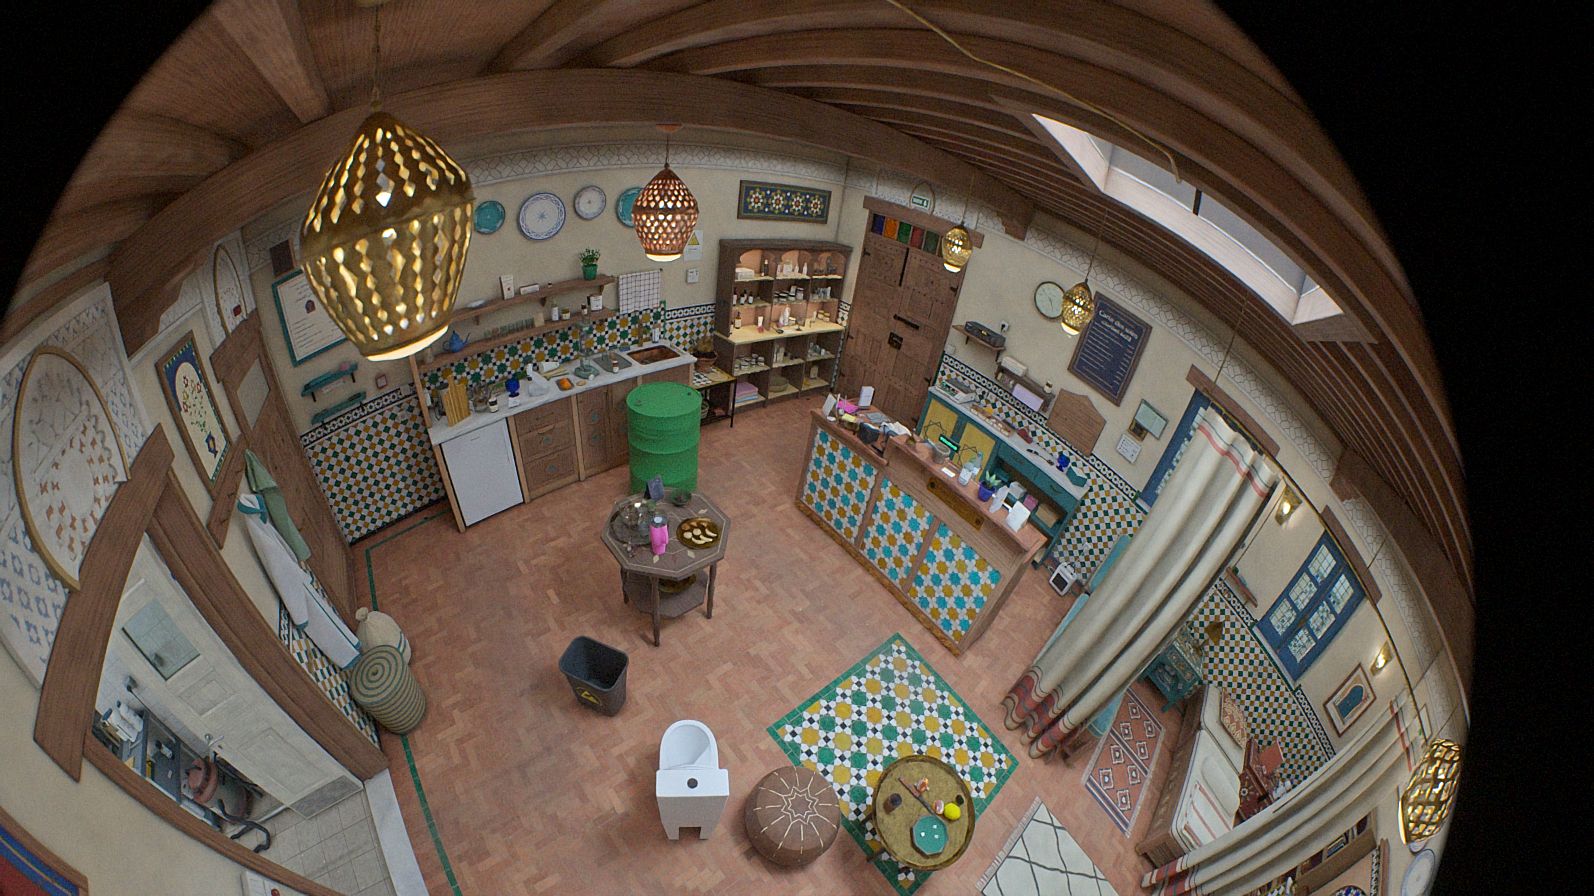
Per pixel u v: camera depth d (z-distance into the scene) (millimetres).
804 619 3413
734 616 3386
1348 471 896
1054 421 3501
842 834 2483
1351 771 612
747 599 3490
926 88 792
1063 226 2471
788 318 4876
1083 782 2665
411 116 724
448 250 601
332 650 2113
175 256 443
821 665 3182
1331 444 1080
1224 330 1685
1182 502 1445
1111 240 2154
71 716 254
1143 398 2644
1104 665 2119
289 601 1720
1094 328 2746
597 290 3573
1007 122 853
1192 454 1395
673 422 3366
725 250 3863
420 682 2850
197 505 1041
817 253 4262
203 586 1121
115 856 276
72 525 312
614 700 2683
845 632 3366
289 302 1977
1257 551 2078
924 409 4345
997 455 3915
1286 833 1020
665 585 3025
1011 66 422
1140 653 1882
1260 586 2117
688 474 3810
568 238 3083
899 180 3466
